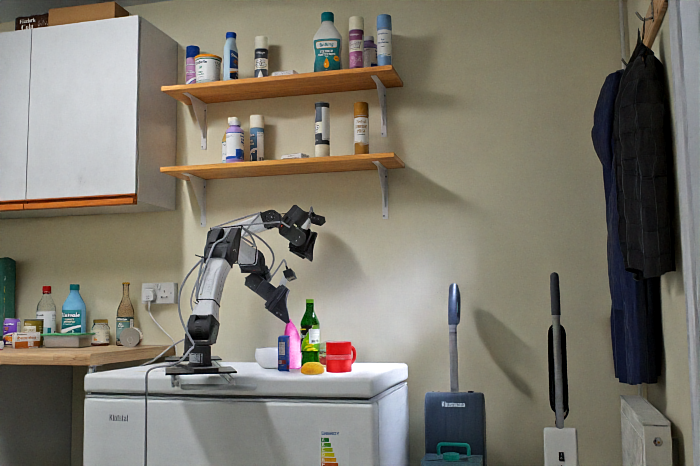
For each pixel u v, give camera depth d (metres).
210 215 3.047
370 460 2.124
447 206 2.809
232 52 2.901
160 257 3.085
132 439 2.314
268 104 3.030
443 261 2.793
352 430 2.145
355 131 2.777
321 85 2.865
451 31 2.869
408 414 2.661
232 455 2.228
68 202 2.836
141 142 2.838
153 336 3.060
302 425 2.184
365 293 2.856
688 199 1.697
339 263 2.892
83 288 3.162
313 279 2.912
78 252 3.184
